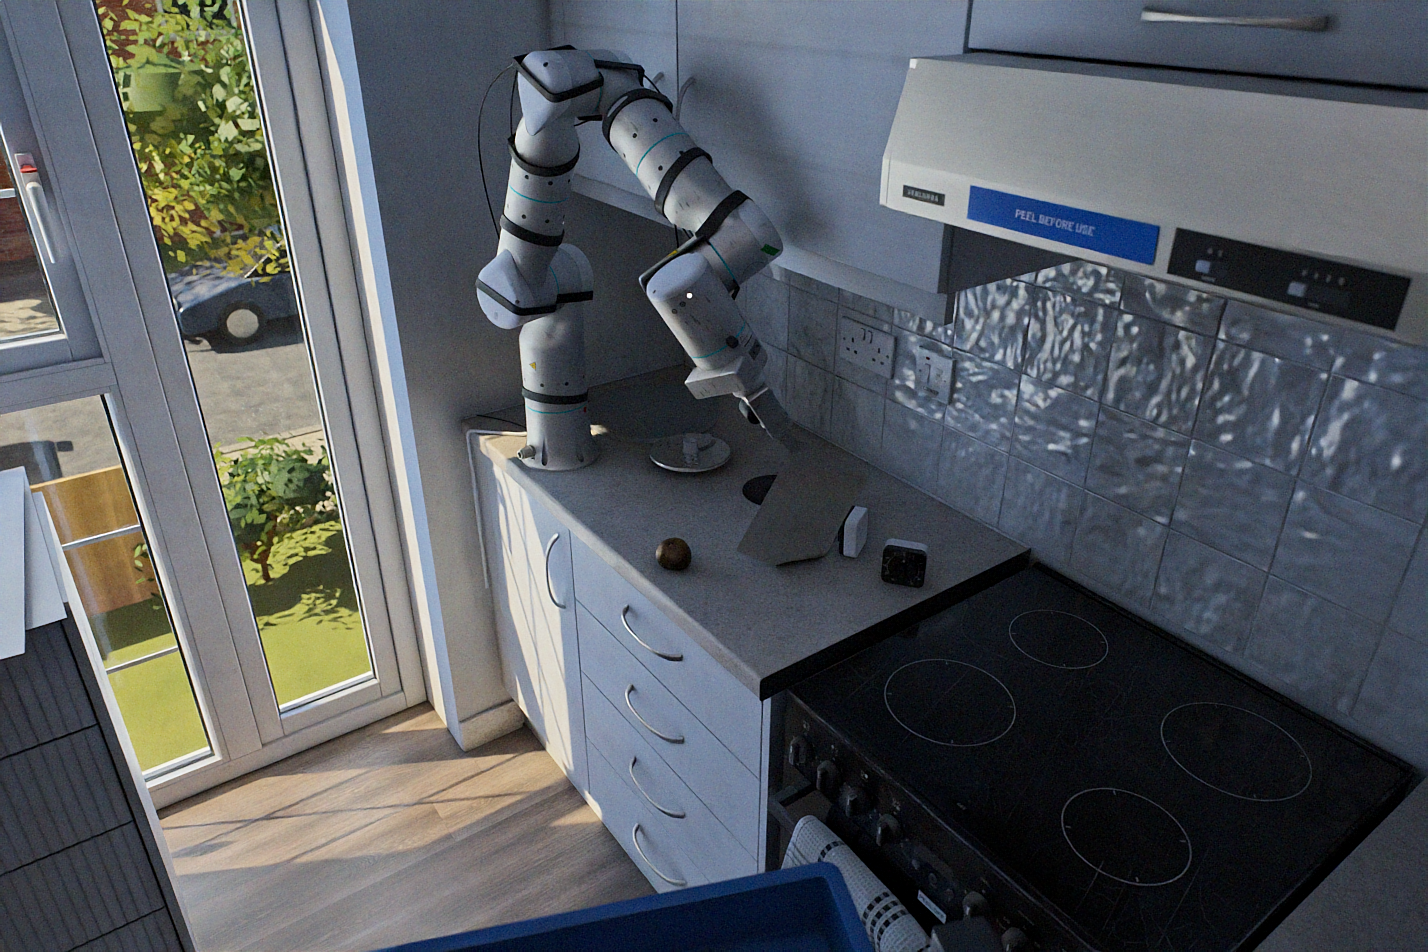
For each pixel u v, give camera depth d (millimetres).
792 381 2125
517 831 2287
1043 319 1549
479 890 2142
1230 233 826
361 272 2109
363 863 2205
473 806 2354
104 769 1521
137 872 1620
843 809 1356
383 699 2604
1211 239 840
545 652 2172
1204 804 1202
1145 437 1456
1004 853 1135
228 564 2227
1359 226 751
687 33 1591
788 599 1559
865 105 1315
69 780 1496
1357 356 1189
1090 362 1499
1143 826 1171
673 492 1870
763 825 1539
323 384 2201
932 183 1075
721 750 1589
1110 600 1597
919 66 1082
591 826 2301
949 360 1723
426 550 2284
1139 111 886
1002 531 1751
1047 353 1560
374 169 1860
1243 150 816
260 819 2317
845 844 1353
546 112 1515
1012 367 1624
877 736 1306
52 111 1724
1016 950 1107
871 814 1303
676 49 1628
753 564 1649
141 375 1965
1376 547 1230
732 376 1391
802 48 1384
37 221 1782
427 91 1863
